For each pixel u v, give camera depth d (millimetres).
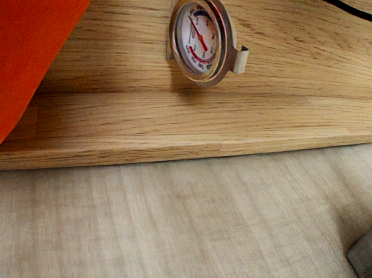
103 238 162
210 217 190
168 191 201
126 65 236
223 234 181
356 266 167
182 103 254
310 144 262
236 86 284
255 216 197
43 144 184
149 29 221
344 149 286
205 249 170
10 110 57
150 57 238
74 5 50
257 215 198
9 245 143
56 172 192
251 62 270
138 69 241
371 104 354
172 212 187
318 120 282
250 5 231
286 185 227
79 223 166
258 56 268
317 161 260
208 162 231
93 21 204
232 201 204
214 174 222
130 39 222
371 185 248
